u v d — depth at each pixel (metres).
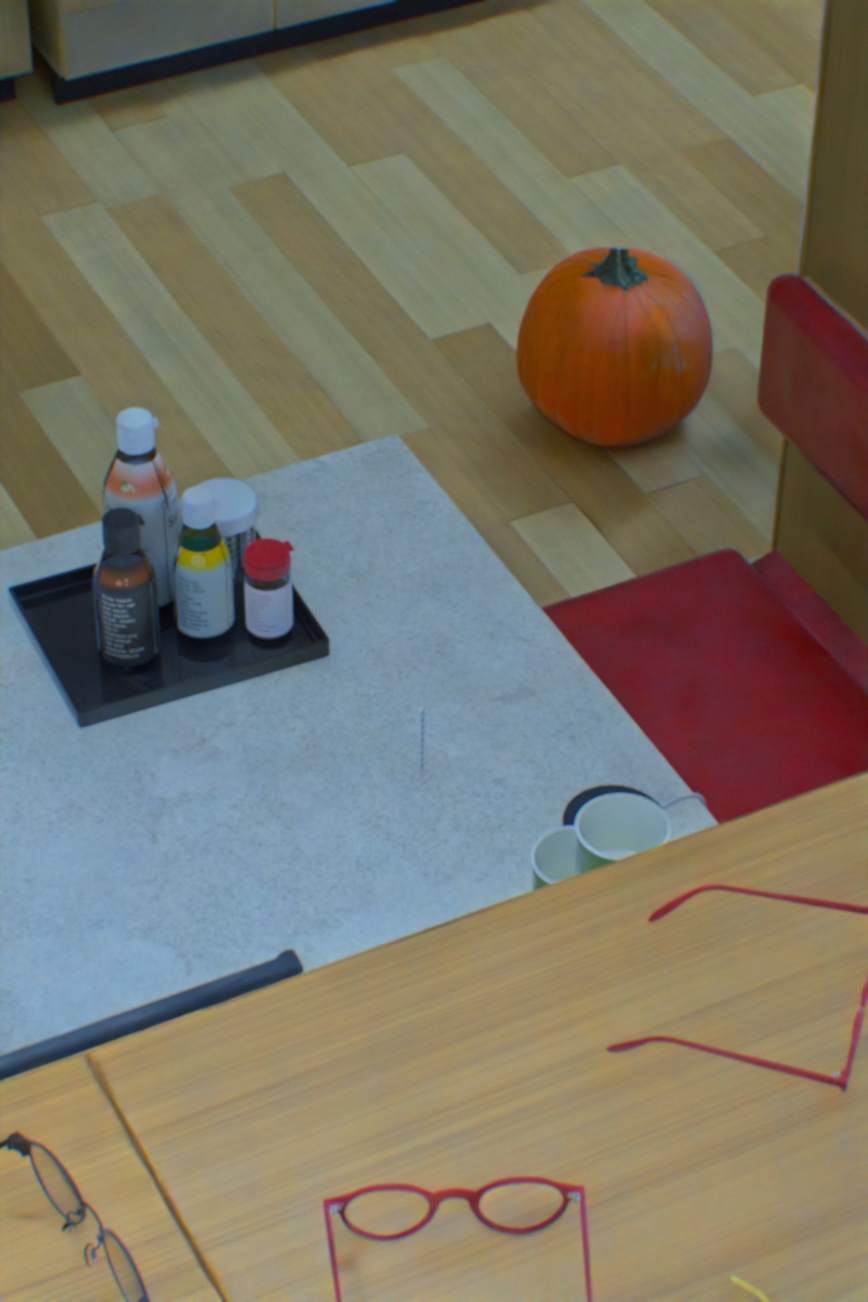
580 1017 1.721
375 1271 1.588
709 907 1.786
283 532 2.975
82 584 2.909
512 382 4.342
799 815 1.844
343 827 2.670
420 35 5.071
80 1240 1.602
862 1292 1.579
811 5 5.155
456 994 1.734
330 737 2.756
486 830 2.668
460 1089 1.681
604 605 3.326
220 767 2.726
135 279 4.531
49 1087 1.680
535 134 4.840
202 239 4.611
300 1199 1.623
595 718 2.777
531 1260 1.594
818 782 3.114
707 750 3.156
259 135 4.834
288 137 4.830
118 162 4.773
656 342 4.043
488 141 4.823
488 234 4.625
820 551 3.367
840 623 3.362
